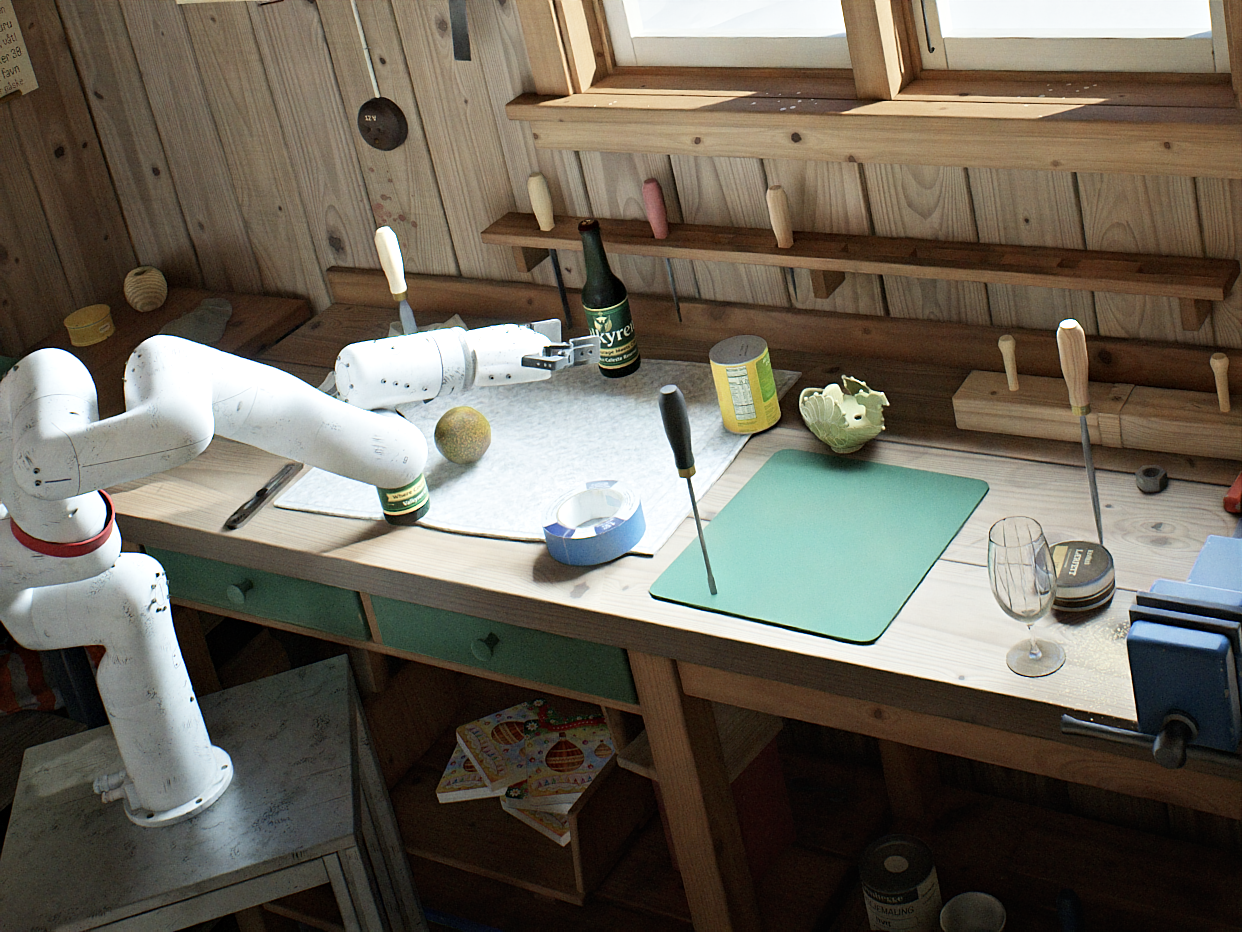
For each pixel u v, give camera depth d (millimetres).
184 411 1853
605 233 2627
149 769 2087
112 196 3206
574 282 2733
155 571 2064
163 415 1844
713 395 2454
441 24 2685
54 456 1815
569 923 2555
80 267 3148
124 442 1833
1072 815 2570
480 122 2716
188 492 2483
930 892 2367
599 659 2130
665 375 2535
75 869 2052
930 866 2377
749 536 2126
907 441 2264
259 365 1988
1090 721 1749
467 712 2998
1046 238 2296
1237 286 2189
